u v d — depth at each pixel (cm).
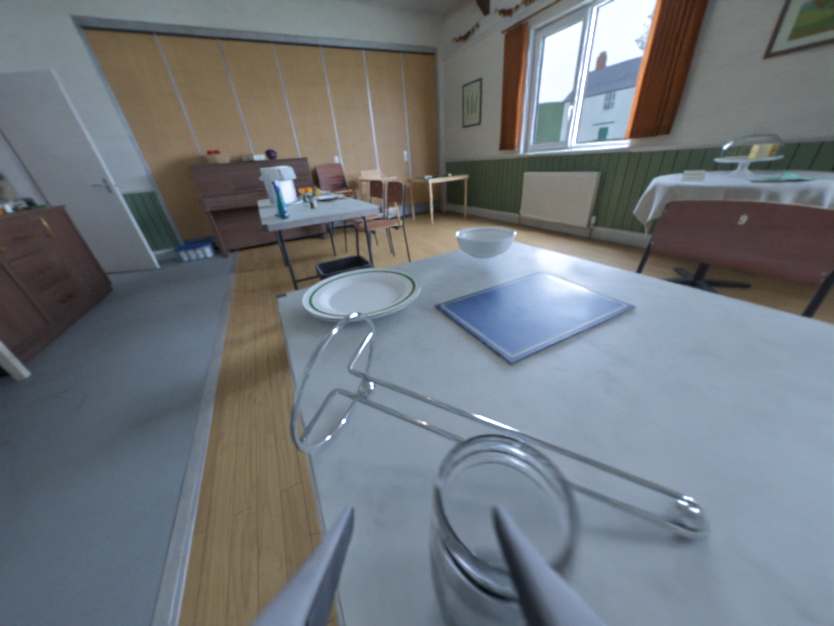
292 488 101.5
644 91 251.9
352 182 488.4
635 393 34.8
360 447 31.1
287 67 392.6
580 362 40.4
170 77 346.0
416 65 466.2
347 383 40.4
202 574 81.8
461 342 47.0
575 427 31.2
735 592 19.3
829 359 37.3
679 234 98.1
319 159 452.3
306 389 40.0
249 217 403.4
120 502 102.2
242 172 380.5
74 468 116.1
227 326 213.5
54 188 318.0
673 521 23.0
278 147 421.7
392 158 504.4
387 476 28.1
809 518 22.5
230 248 407.0
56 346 207.1
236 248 410.4
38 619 76.4
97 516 98.6
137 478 109.9
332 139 450.2
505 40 360.8
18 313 192.4
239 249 426.3
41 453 124.1
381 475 28.2
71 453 122.8
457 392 37.2
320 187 440.3
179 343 197.0
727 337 42.8
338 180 457.3
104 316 247.6
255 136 404.5
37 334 200.2
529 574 9.2
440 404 28.2
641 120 260.4
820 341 40.4
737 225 86.1
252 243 417.4
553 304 54.6
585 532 22.8
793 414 30.6
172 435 126.9
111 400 150.7
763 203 81.0
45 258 227.6
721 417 31.0
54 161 306.2
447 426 32.7
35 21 287.5
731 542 21.6
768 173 184.2
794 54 188.2
